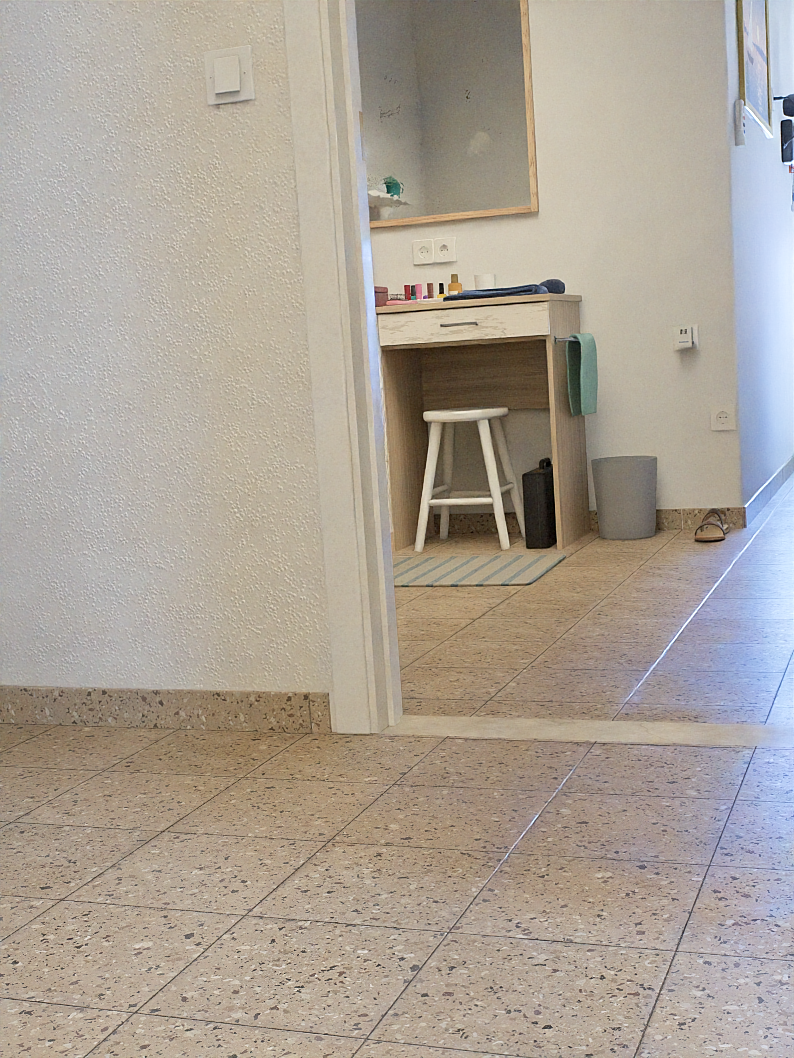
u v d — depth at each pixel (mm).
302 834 1929
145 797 2143
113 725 2584
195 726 2525
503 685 2695
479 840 1860
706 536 4329
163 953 1569
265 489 2419
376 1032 1354
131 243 2439
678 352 4588
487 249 4753
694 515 4637
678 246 4540
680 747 2216
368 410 2388
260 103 2322
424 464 4862
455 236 4785
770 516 4835
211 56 2331
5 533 2613
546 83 4608
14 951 1601
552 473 4484
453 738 2353
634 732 2317
